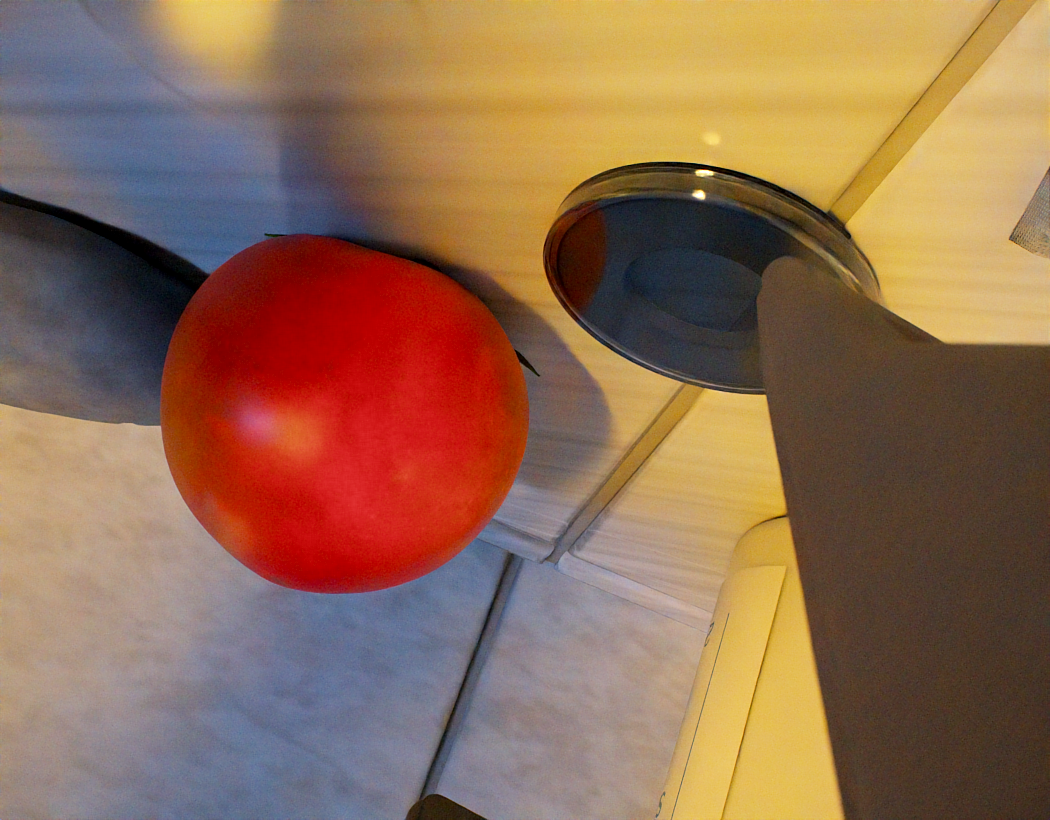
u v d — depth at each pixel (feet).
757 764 0.603
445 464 0.525
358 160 0.532
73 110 0.579
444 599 0.920
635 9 0.396
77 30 0.518
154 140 0.578
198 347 0.528
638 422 0.665
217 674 0.864
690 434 0.650
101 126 0.583
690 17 0.391
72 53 0.536
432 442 0.519
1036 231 0.410
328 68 0.481
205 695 0.857
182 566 0.889
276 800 0.839
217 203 0.611
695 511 0.740
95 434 0.915
